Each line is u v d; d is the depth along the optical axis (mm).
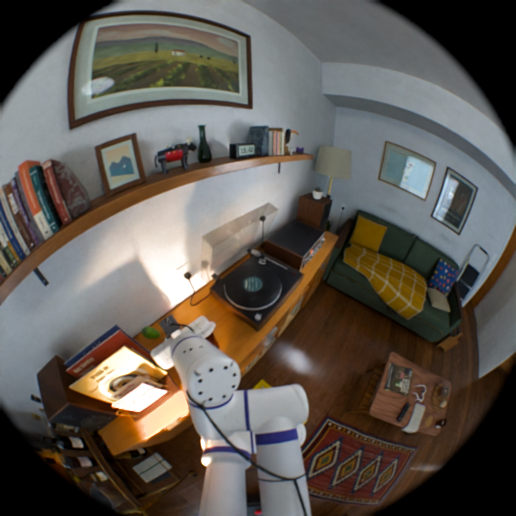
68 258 344
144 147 413
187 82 353
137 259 587
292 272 880
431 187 997
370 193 1684
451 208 858
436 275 1098
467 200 608
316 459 501
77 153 245
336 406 863
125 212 473
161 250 666
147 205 531
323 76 832
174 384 524
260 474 106
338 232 2334
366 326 1420
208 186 708
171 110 398
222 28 210
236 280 880
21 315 171
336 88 856
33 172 101
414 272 1335
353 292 1631
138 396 372
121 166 315
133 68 189
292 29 309
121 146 291
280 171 1079
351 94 811
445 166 711
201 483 344
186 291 896
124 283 572
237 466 197
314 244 1060
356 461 360
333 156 1109
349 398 890
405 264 1530
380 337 1281
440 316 873
